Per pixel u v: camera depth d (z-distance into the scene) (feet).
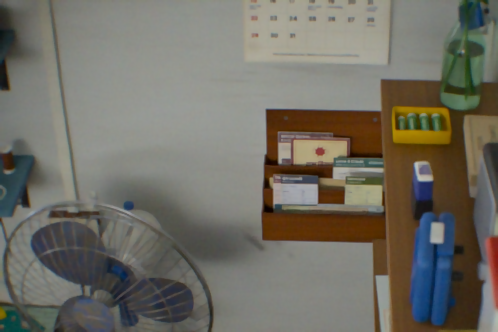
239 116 7.016
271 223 7.039
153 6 6.532
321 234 7.083
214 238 7.655
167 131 7.104
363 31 6.566
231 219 7.544
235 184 7.356
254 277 7.868
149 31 6.642
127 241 6.755
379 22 6.524
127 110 7.010
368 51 6.651
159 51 6.730
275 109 6.960
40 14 6.534
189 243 7.690
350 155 7.161
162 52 6.734
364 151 7.137
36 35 6.672
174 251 7.741
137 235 6.832
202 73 6.822
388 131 5.047
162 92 6.918
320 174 7.105
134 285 6.258
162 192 7.417
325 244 7.656
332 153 7.081
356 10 6.479
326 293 7.942
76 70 6.829
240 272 7.843
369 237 7.085
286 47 6.652
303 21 6.537
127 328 7.135
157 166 7.282
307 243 7.655
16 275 7.940
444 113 5.097
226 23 6.595
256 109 6.979
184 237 7.658
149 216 7.029
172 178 7.341
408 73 6.775
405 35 6.608
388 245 4.364
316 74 6.803
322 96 6.903
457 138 5.004
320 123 7.013
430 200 4.443
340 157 7.095
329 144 7.046
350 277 7.839
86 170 7.320
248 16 6.526
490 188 4.055
